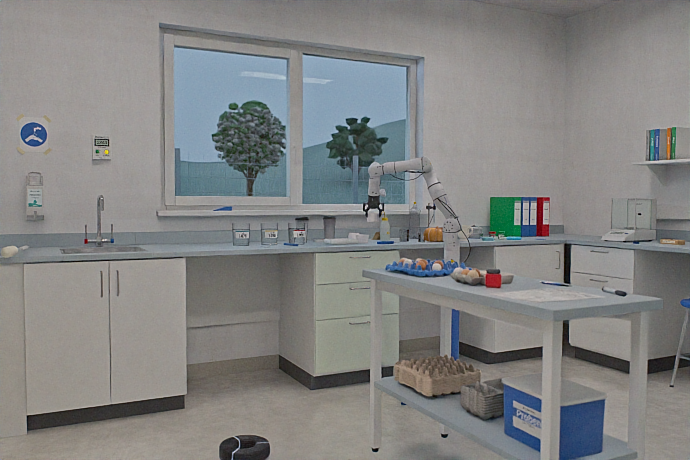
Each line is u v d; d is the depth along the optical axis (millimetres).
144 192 3909
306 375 3918
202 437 3085
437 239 4234
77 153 3724
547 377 1909
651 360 4269
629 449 2107
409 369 2780
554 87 5421
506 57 5166
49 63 3634
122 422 3285
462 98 4982
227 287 4147
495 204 5021
